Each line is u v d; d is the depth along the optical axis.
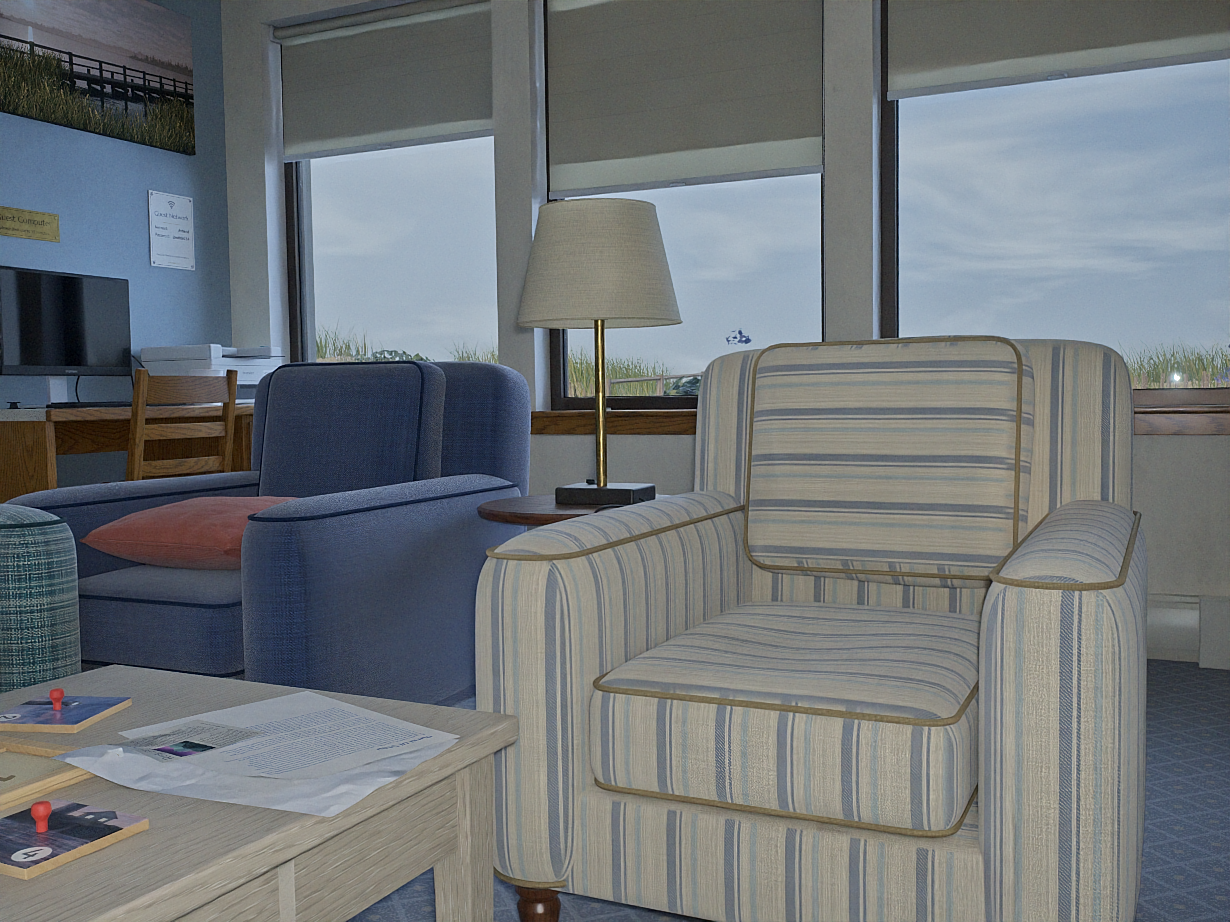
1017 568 1.250
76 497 2.338
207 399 3.660
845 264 3.652
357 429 2.598
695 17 3.905
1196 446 3.259
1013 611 1.215
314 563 1.989
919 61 3.598
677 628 1.758
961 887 1.277
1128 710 1.206
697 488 2.139
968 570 1.793
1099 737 1.189
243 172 4.670
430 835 1.137
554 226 2.241
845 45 3.613
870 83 3.587
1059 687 1.190
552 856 1.475
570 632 1.465
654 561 1.683
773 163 3.815
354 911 1.035
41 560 1.953
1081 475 1.843
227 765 1.056
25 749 1.093
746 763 1.346
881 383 1.861
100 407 3.589
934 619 1.676
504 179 4.159
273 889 0.938
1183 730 2.647
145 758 1.068
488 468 2.615
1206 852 1.958
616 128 4.048
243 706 1.267
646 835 1.440
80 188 4.081
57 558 1.976
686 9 3.919
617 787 1.429
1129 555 1.385
